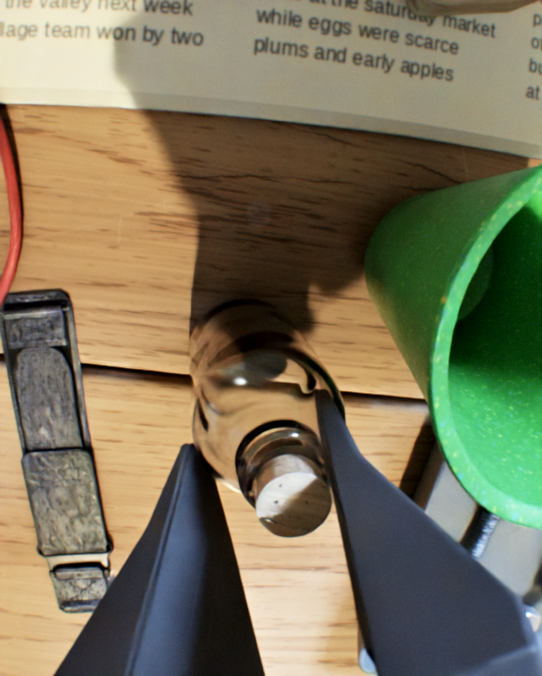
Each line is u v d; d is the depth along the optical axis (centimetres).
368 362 21.8
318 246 20.3
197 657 10.7
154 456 21.7
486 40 18.6
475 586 7.5
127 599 10.4
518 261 19.3
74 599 22.9
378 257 17.7
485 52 18.7
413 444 23.2
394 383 22.3
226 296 20.3
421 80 18.7
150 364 20.7
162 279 19.8
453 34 18.4
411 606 7.7
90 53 17.0
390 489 9.9
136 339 20.3
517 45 18.7
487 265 20.7
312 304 20.8
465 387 17.3
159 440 21.5
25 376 19.8
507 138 19.7
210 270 20.0
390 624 7.6
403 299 13.9
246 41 17.6
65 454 20.8
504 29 18.5
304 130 19.0
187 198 19.1
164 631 10.1
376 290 17.7
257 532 23.4
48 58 16.8
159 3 16.8
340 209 20.0
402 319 14.0
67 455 20.8
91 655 9.4
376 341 21.6
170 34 17.2
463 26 18.3
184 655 10.3
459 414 15.1
